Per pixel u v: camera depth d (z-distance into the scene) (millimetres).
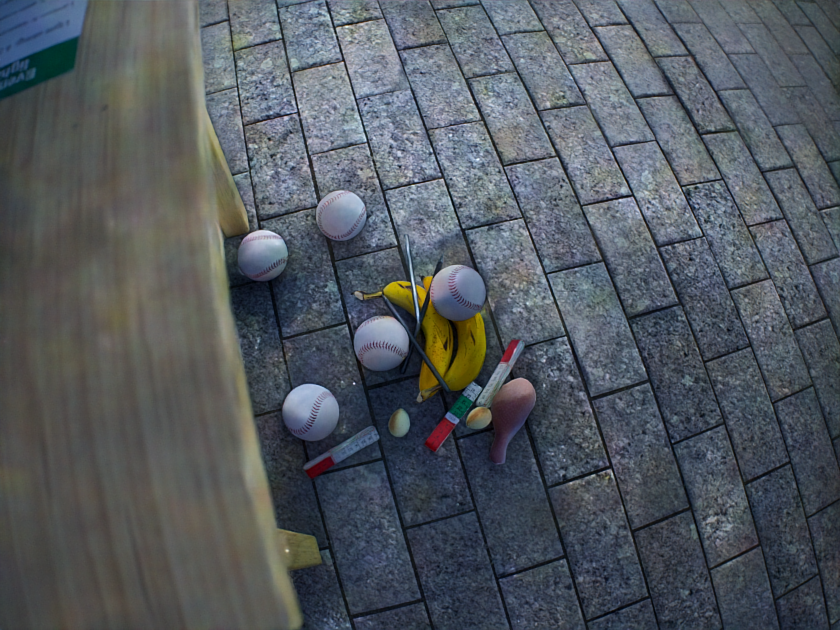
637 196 999
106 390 233
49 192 265
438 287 826
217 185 814
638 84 1089
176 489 221
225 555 213
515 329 910
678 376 892
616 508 824
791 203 1012
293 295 920
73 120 280
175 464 224
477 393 865
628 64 1107
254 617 205
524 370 889
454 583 786
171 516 217
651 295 935
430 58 1089
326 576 783
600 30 1138
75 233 257
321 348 893
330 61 1084
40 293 246
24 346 238
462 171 1001
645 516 820
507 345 902
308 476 832
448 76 1075
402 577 787
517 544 805
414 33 1112
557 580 788
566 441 855
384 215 968
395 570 790
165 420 230
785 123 1086
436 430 846
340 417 859
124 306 245
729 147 1049
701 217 991
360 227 916
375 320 839
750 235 988
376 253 947
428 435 855
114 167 270
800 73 1149
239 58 1085
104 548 211
